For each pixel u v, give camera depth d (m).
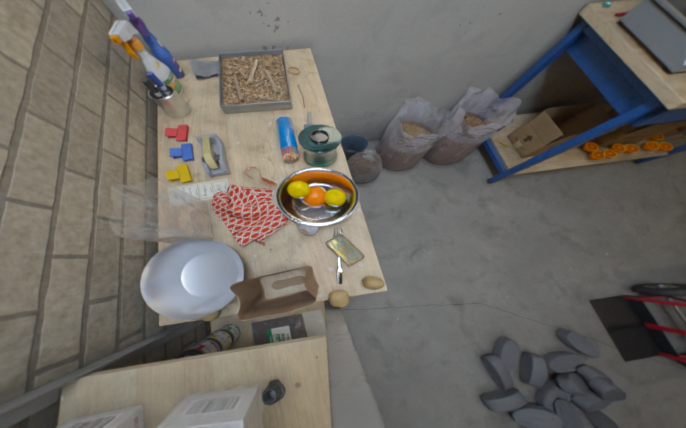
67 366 0.352
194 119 0.719
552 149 1.093
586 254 1.377
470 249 1.381
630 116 0.819
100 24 0.598
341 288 0.556
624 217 1.458
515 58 1.055
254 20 0.732
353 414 0.164
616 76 0.857
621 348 1.206
